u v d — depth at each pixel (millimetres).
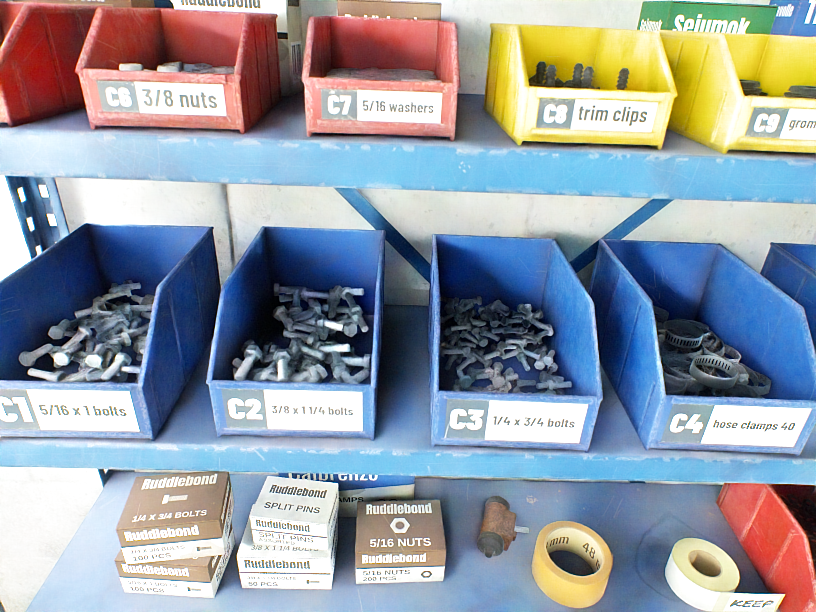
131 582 711
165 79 365
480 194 717
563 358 597
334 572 759
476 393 485
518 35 392
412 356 649
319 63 426
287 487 742
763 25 534
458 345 641
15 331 527
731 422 504
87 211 724
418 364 635
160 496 702
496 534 781
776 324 558
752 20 531
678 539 830
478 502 878
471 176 386
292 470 518
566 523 790
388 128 386
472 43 632
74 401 483
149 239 658
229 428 509
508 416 496
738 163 383
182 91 370
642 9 568
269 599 721
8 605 1116
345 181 387
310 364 527
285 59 543
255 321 631
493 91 483
